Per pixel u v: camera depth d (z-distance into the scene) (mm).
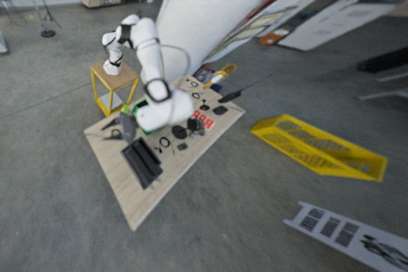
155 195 520
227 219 1202
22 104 1804
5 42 2687
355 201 1421
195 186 1323
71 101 1894
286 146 1582
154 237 1085
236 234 1156
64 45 2882
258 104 2103
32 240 1041
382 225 1344
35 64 2385
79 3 4600
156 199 512
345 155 1571
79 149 1465
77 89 2056
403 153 1769
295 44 3226
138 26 481
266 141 1694
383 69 2635
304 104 2156
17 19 3513
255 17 1058
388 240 1077
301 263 1129
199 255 1062
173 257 1040
